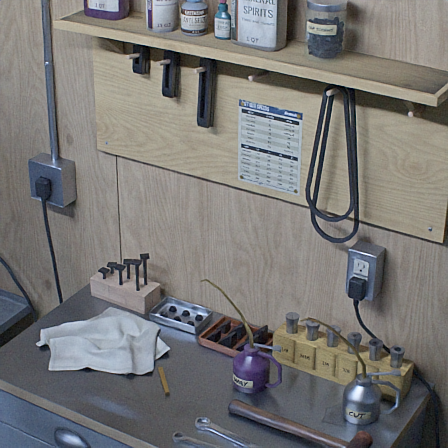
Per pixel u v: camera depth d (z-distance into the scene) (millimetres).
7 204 2680
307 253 2228
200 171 2261
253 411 2075
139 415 2093
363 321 2226
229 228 2314
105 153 2417
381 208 2055
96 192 2487
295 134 2088
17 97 2494
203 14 2002
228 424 2071
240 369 2143
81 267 2629
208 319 2395
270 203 2224
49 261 2686
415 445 2242
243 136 2158
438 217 1994
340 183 2082
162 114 2249
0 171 2640
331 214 2152
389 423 2074
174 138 2260
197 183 2308
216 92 2148
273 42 1928
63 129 2456
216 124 2183
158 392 2163
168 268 2467
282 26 1932
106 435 2076
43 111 2466
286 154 2120
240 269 2349
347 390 2068
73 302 2471
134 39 2034
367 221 2086
